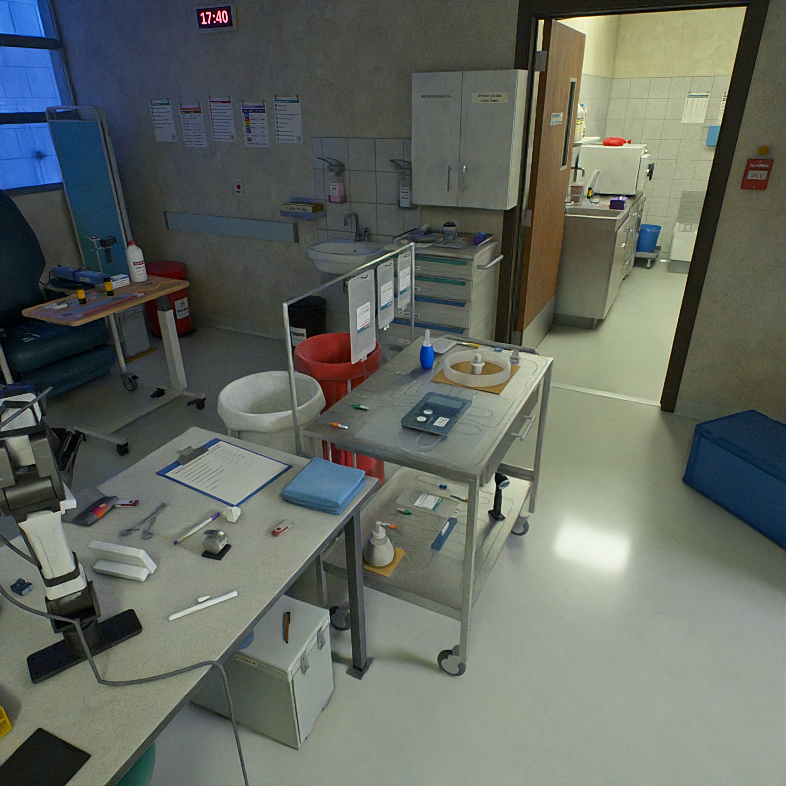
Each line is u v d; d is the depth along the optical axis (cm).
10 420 99.5
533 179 353.9
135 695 106.6
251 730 178.6
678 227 654.6
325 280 430.6
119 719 102.4
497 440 167.7
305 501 154.3
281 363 428.7
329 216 407.0
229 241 456.8
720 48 582.9
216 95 408.5
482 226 362.1
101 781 93.1
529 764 168.7
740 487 262.1
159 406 369.8
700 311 326.6
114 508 155.8
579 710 183.4
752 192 293.5
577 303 481.3
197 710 184.7
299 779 165.6
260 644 163.4
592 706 184.6
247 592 128.7
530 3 301.8
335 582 233.2
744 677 193.3
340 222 405.1
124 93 443.6
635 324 495.1
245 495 159.7
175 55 410.1
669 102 619.3
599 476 296.7
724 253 309.8
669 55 603.4
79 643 111.9
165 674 109.6
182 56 407.9
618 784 163.5
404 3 329.8
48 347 332.1
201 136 428.0
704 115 610.2
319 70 367.9
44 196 459.1
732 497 267.0
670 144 634.2
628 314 518.1
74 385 358.1
